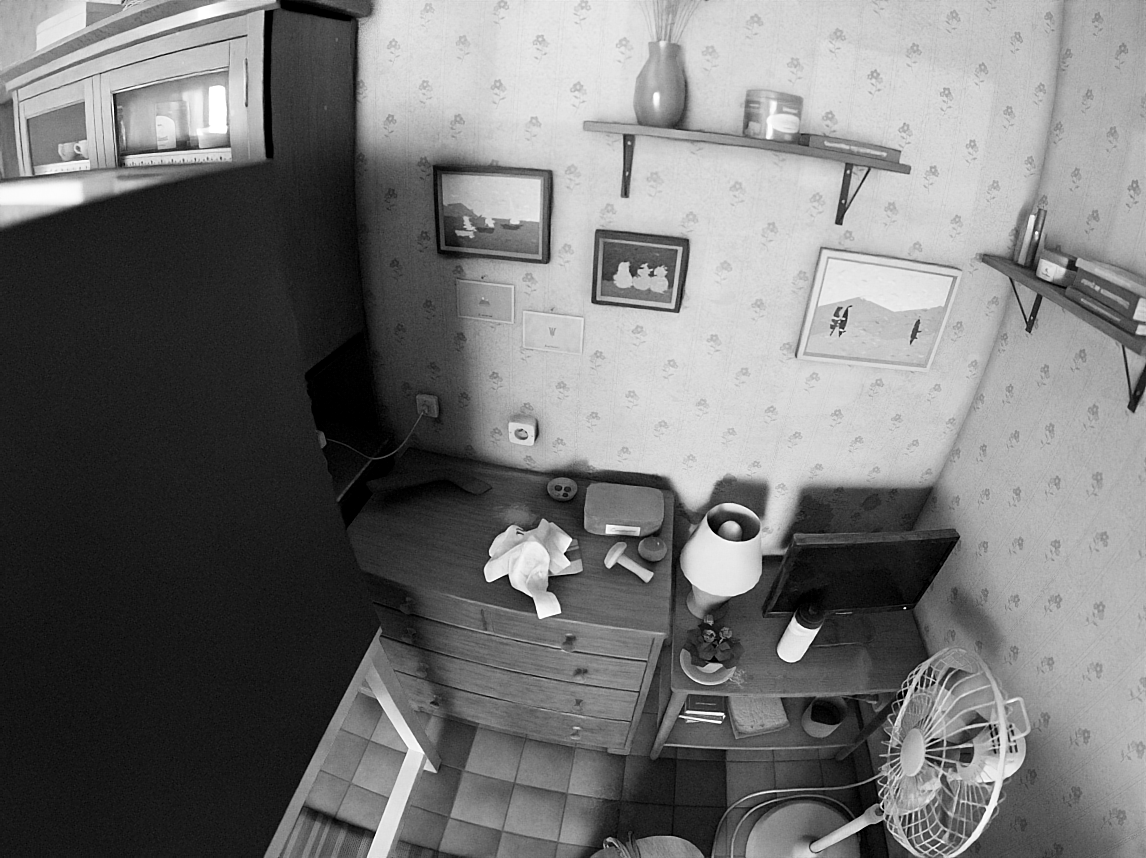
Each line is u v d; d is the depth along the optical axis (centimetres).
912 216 98.0
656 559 104.9
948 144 91.2
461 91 99.2
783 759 117.4
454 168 101.9
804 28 87.2
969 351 107.4
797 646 97.3
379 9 93.5
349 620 67.8
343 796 90.9
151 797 21.4
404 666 110.8
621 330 115.3
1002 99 85.5
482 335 119.9
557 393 123.5
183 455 37.2
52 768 12.9
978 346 106.6
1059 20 76.0
